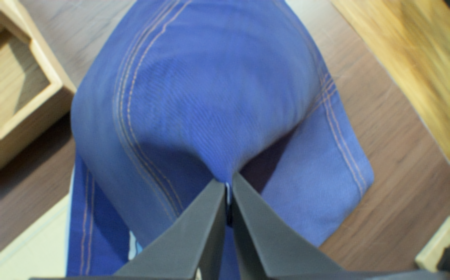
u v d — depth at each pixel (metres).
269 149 0.286
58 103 0.280
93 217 0.298
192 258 0.077
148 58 0.167
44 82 0.306
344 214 0.292
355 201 0.298
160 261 0.076
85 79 0.227
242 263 0.102
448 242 0.304
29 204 0.301
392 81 0.332
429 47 0.640
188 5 0.206
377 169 0.322
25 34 0.248
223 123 0.131
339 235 0.313
